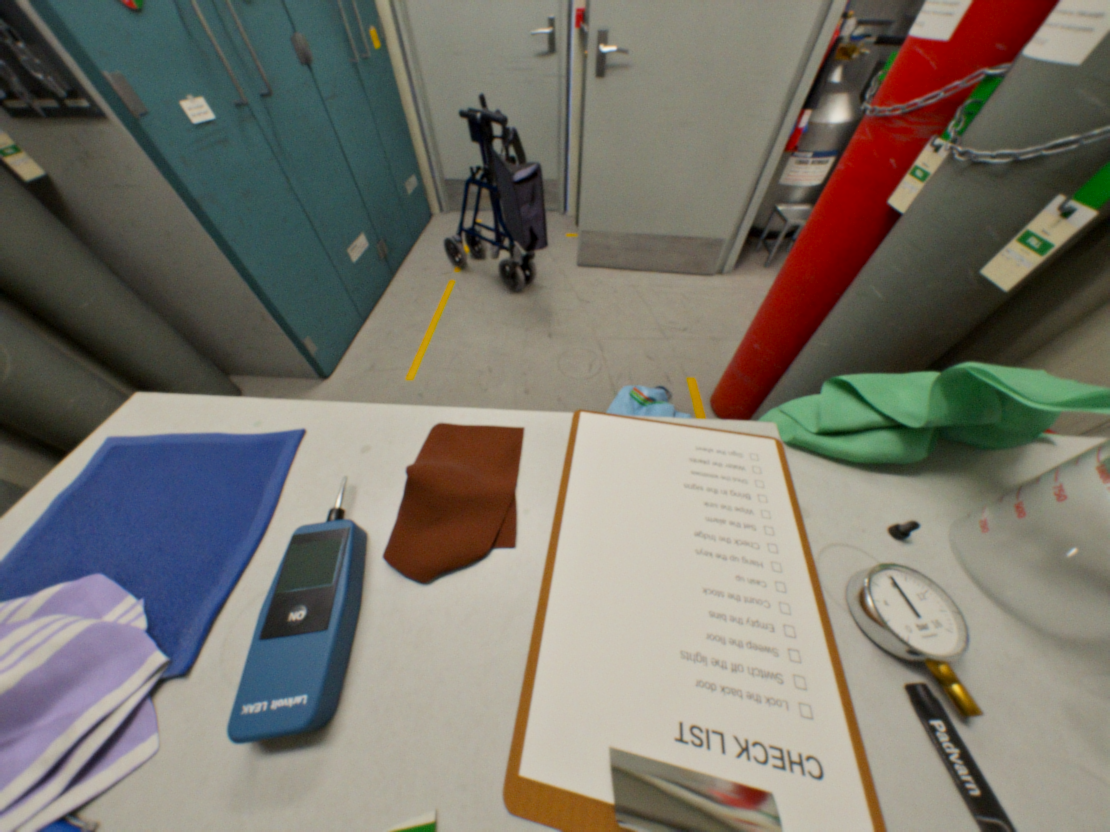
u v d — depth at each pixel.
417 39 2.128
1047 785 0.215
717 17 1.379
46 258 1.007
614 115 1.670
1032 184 0.511
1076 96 0.454
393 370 1.731
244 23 1.195
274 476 0.359
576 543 0.310
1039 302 0.668
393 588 0.294
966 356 0.786
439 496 0.311
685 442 0.373
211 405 0.429
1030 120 0.491
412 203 2.476
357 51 1.798
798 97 1.538
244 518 0.333
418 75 2.234
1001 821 0.198
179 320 1.469
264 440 0.388
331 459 0.376
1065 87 0.459
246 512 0.336
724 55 1.454
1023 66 0.499
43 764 0.223
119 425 0.413
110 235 1.183
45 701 0.239
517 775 0.221
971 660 0.255
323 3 1.550
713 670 0.251
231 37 1.153
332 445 0.387
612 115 1.671
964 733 0.231
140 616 0.278
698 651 0.258
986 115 0.541
